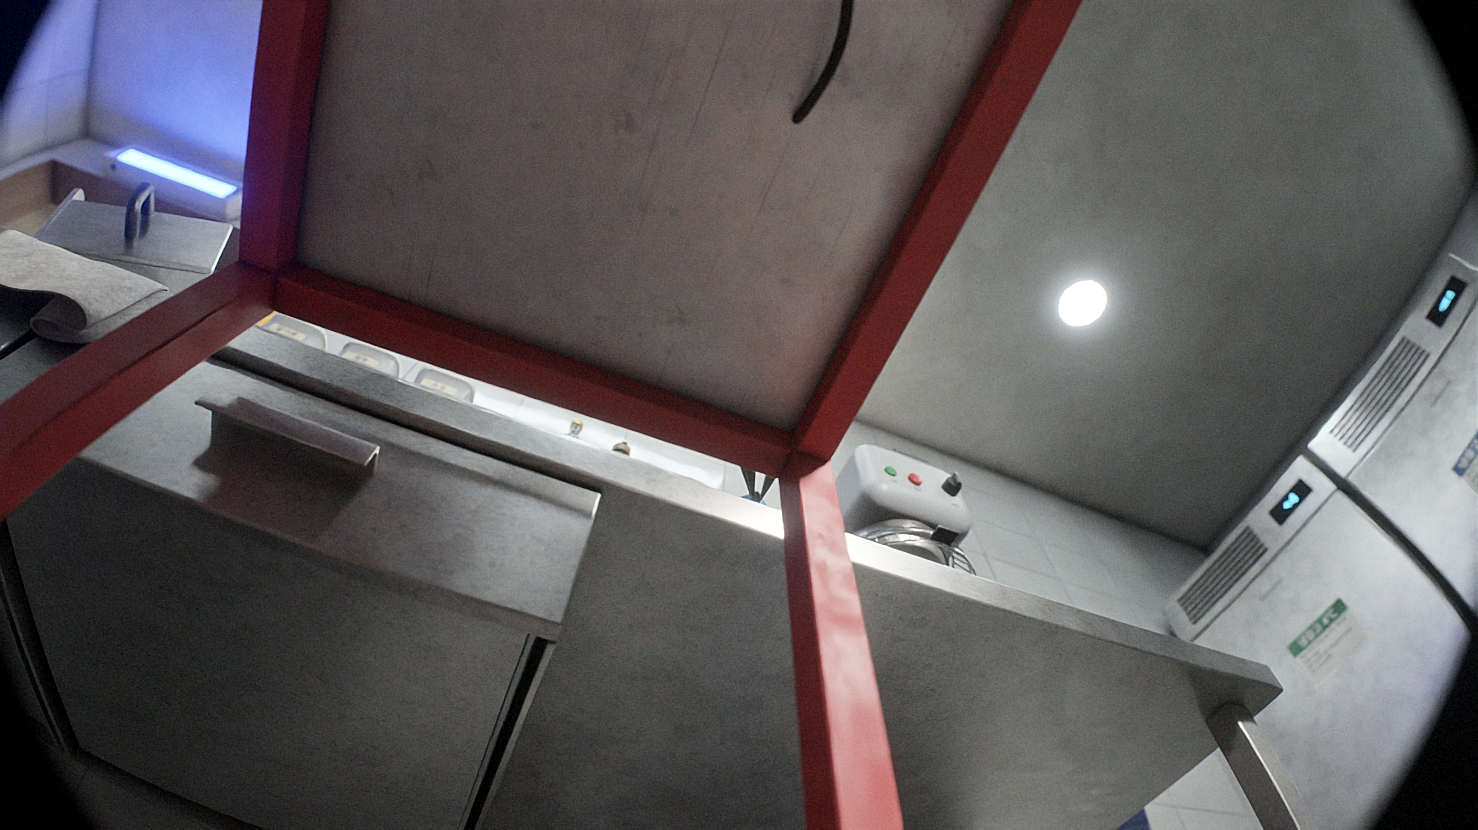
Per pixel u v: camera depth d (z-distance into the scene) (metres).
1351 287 2.287
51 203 1.933
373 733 0.526
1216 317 2.362
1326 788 1.419
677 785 0.787
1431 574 1.423
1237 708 0.712
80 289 0.454
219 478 0.423
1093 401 2.539
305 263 0.493
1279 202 2.149
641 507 0.582
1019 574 2.110
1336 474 1.877
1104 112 2.037
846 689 0.344
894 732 0.731
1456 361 1.464
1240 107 2.007
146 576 0.448
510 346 0.507
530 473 0.556
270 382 0.518
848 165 0.456
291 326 1.408
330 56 0.423
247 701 0.514
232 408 0.445
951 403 2.551
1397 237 2.184
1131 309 2.355
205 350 0.406
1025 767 0.769
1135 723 0.730
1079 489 2.740
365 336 0.488
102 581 0.454
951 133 0.436
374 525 0.448
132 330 0.359
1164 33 1.915
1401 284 2.272
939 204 0.437
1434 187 2.082
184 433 0.439
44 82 1.764
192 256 0.717
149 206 0.741
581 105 0.440
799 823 0.828
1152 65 1.962
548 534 0.507
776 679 0.688
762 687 0.695
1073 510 2.690
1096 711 0.717
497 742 0.754
